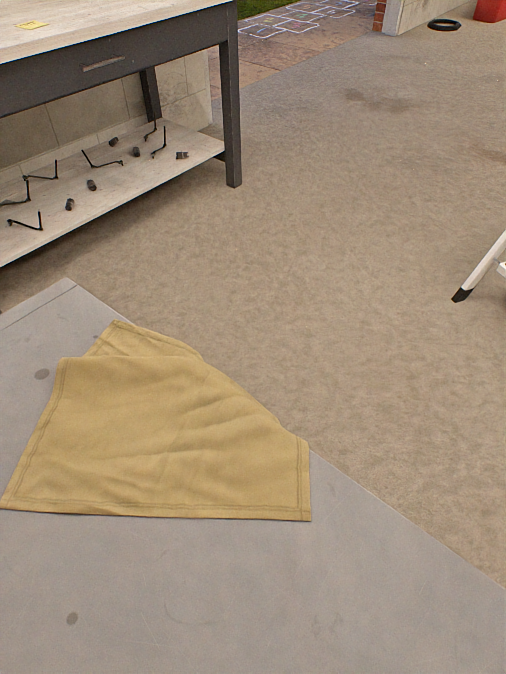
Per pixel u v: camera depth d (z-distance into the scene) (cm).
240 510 34.5
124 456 37.6
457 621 29.6
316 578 31.4
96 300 50.9
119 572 31.7
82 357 42.7
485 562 115.3
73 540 33.2
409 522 33.9
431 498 126.5
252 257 201.7
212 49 408.4
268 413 46.6
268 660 28.3
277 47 410.7
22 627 29.6
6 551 32.8
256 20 473.6
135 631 29.4
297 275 193.0
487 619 29.7
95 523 34.0
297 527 33.7
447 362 159.7
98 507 34.7
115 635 29.2
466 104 316.9
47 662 28.4
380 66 372.9
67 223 184.2
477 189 239.5
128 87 240.3
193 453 37.7
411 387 152.4
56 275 194.2
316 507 34.7
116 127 245.9
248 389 152.4
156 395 41.7
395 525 33.8
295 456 37.4
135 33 159.1
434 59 382.8
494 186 241.3
